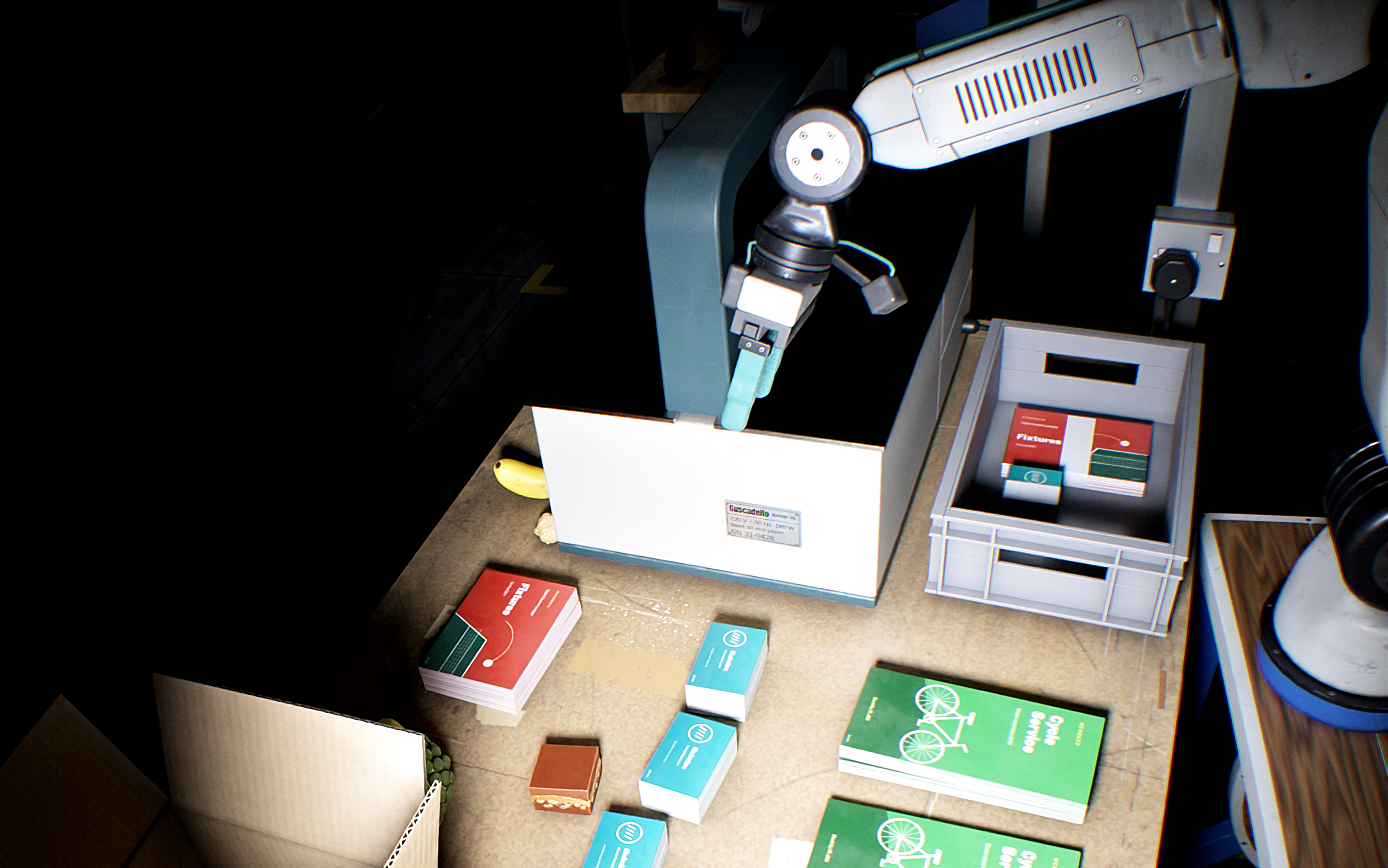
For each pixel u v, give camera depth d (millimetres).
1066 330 1241
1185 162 1154
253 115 4745
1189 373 1148
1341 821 937
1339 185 3113
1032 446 1241
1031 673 1070
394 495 2975
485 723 1179
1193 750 1964
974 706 1023
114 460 3394
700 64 2359
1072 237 3176
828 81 1254
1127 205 3243
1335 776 968
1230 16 685
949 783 992
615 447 1165
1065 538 1030
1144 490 1183
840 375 1095
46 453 3515
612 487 1204
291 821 840
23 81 3185
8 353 3453
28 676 2801
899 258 1220
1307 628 985
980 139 804
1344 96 3488
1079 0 736
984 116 794
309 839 838
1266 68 699
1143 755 981
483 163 4310
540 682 1201
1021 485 1176
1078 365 1369
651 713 1141
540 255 3700
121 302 3712
